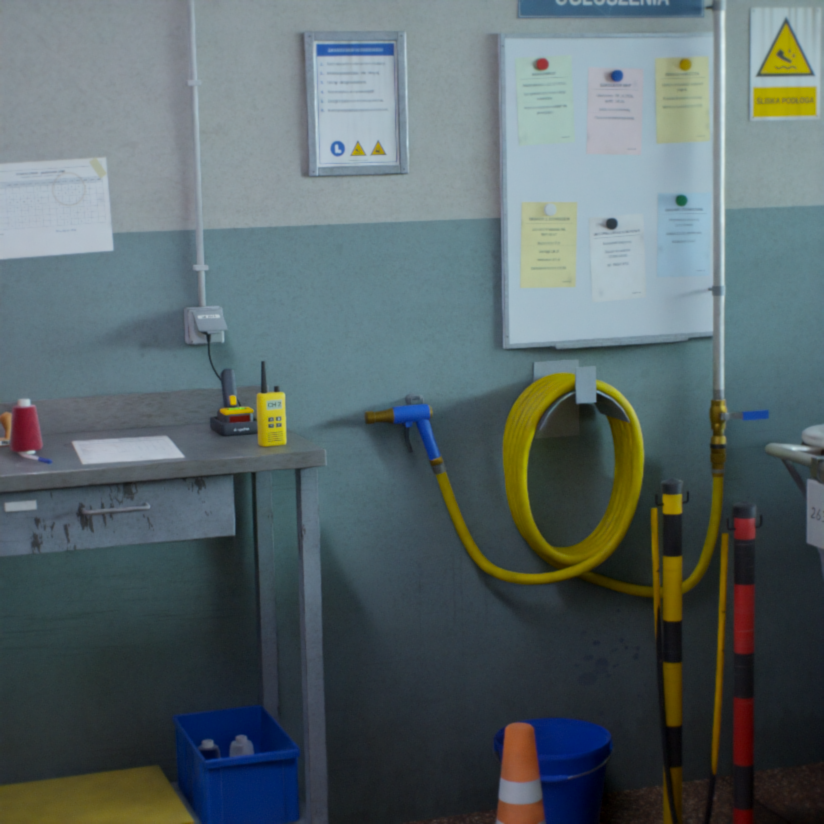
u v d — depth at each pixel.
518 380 4.579
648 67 4.565
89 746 4.354
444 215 4.460
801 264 4.790
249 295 4.332
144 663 4.370
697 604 4.826
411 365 4.484
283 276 4.352
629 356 4.668
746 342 4.769
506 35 4.432
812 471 4.184
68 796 4.188
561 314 4.579
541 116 4.492
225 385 4.201
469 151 4.458
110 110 4.172
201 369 4.319
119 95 4.174
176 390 4.307
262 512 4.346
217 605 4.408
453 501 4.505
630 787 4.835
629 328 4.644
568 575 4.518
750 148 4.698
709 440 4.772
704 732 4.884
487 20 4.428
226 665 4.436
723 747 4.909
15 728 4.292
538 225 4.527
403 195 4.420
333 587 4.496
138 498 3.827
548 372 4.598
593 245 4.581
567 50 4.491
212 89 4.239
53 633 4.290
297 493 3.966
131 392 4.273
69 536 3.791
